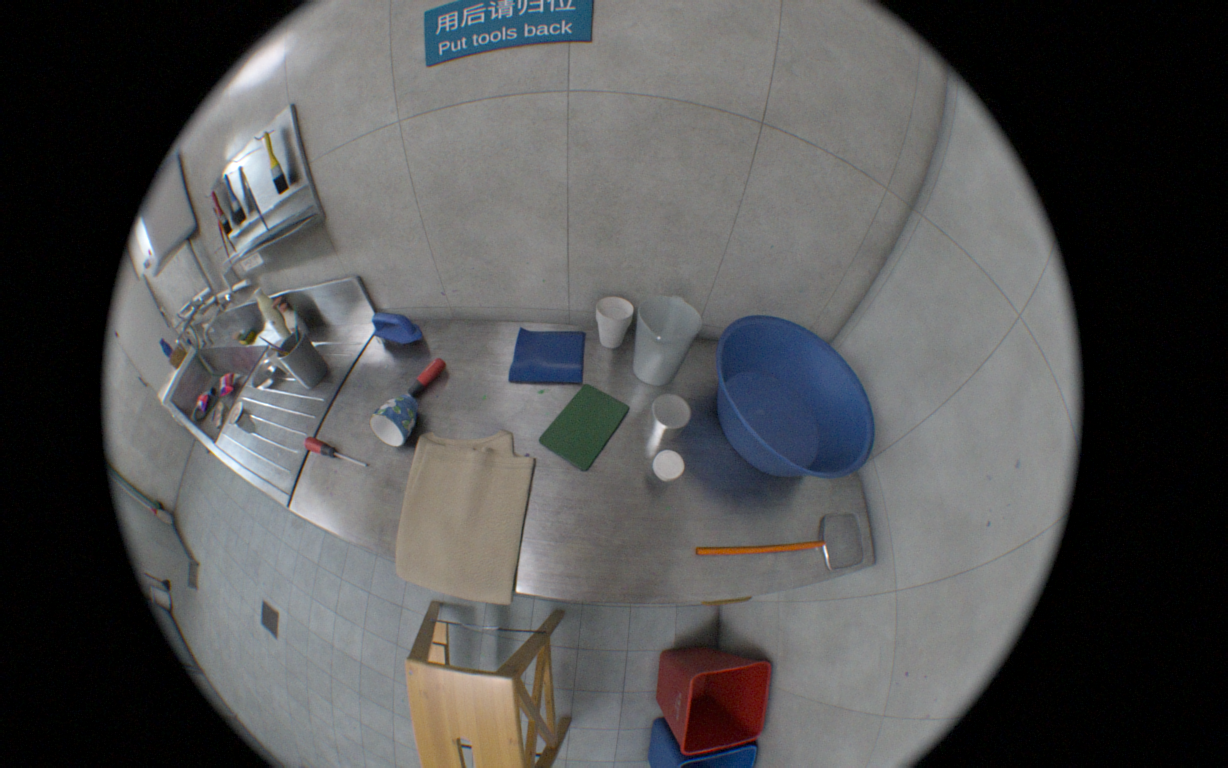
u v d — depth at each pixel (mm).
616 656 873
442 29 142
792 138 268
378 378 561
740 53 173
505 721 285
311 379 525
